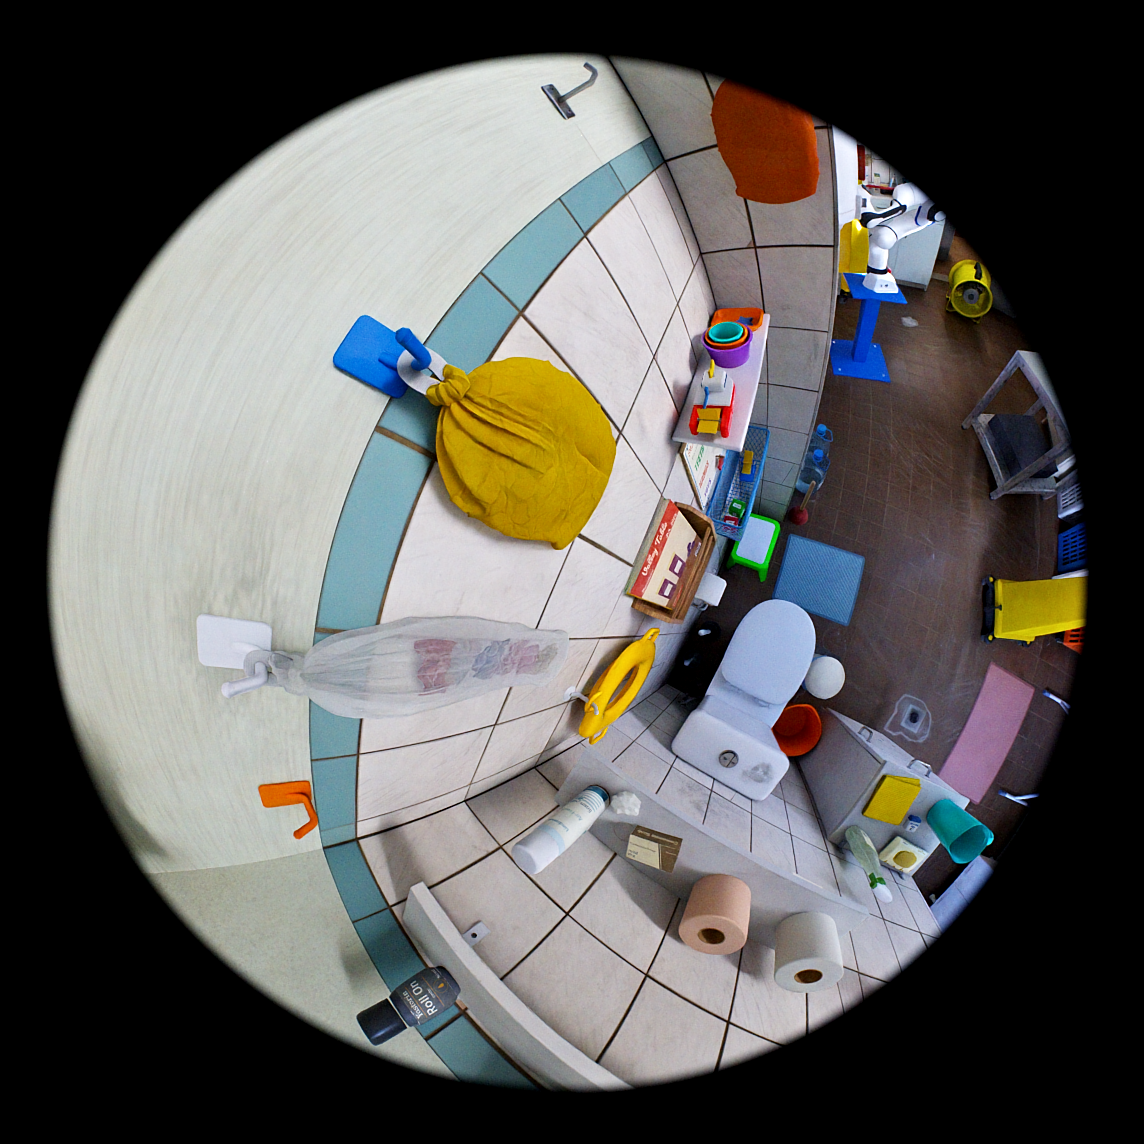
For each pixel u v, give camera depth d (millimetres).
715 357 388
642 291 257
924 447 764
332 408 117
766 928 166
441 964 97
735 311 381
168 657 64
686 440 435
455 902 197
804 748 890
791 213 139
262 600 118
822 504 1196
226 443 75
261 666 105
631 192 157
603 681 523
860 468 1052
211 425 64
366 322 103
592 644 510
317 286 72
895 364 827
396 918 142
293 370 89
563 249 162
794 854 366
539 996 96
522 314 178
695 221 240
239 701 109
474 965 85
